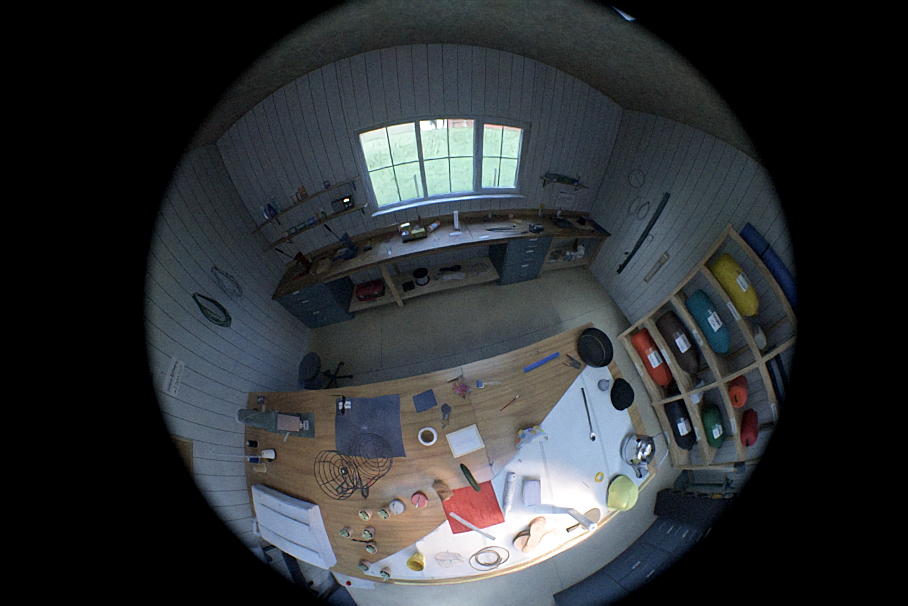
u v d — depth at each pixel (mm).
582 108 962
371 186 1430
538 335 2052
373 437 739
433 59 498
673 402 1007
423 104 877
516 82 774
